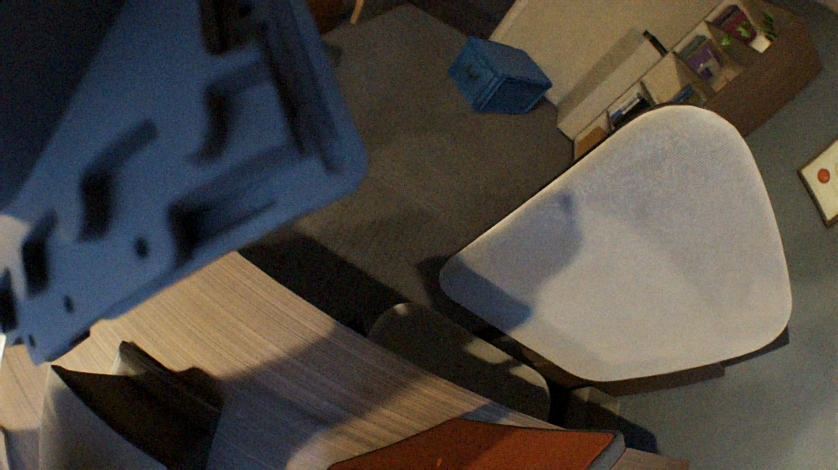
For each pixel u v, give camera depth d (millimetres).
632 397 894
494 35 2164
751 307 201
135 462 59
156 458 68
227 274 217
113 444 56
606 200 223
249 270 228
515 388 581
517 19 1976
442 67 1865
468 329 1121
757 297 189
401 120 1451
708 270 210
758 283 180
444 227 1278
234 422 171
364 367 237
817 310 291
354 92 1403
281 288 235
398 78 1603
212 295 204
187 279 198
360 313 975
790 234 487
